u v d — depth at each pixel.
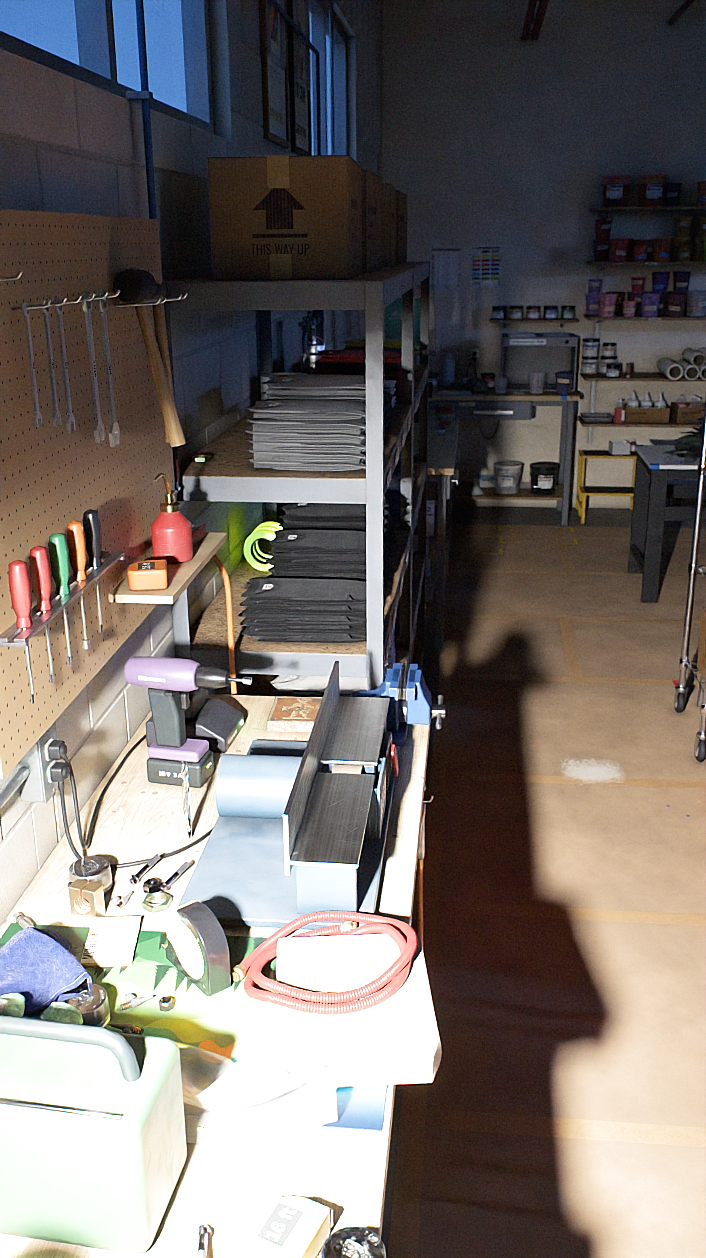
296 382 2.784
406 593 3.779
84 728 2.026
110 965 1.570
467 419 7.447
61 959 1.477
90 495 1.851
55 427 1.687
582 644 5.398
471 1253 2.157
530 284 7.691
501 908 3.269
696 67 7.148
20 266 1.542
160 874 1.804
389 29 7.269
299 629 2.673
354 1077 1.336
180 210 2.584
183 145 2.595
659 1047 2.702
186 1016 1.468
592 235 7.544
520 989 2.915
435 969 2.999
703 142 7.285
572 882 3.399
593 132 7.337
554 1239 2.185
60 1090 1.111
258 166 2.349
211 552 2.226
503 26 7.192
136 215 2.252
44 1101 1.097
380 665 2.587
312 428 2.494
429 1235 2.196
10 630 1.501
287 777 1.868
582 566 6.687
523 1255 2.151
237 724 2.302
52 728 1.758
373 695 2.314
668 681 4.935
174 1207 1.180
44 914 1.699
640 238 7.517
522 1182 2.318
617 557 6.869
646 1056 2.672
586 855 3.547
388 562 3.329
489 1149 2.403
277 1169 1.228
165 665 2.033
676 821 3.749
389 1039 1.359
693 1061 2.655
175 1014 1.472
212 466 2.598
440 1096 2.553
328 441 2.516
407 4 7.210
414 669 2.319
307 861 1.605
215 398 2.986
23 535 1.577
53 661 1.705
